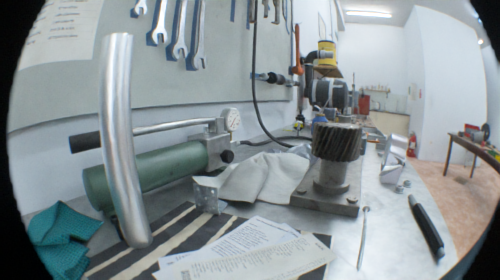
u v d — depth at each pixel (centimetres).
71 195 25.9
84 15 21.4
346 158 30.6
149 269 16.5
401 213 27.4
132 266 16.1
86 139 21.7
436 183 210.2
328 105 140.2
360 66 505.4
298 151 56.5
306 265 19.2
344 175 33.8
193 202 33.4
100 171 23.8
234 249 22.1
